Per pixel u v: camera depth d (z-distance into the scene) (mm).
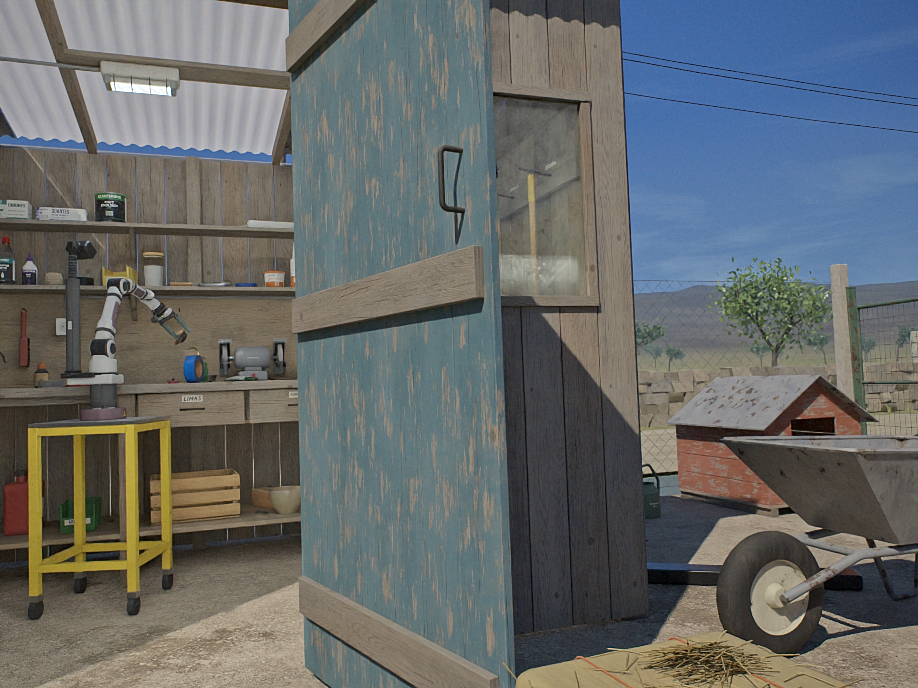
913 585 2731
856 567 3152
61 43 2925
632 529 2576
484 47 1418
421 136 1607
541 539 2460
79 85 3378
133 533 2844
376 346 1784
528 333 2489
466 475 1465
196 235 4037
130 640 2555
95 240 3953
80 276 3918
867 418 4527
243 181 4227
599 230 2604
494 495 1388
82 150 4028
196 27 3018
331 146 2000
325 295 1980
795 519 4201
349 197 1908
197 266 4050
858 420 4531
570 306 2547
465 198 1467
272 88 3391
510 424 2448
